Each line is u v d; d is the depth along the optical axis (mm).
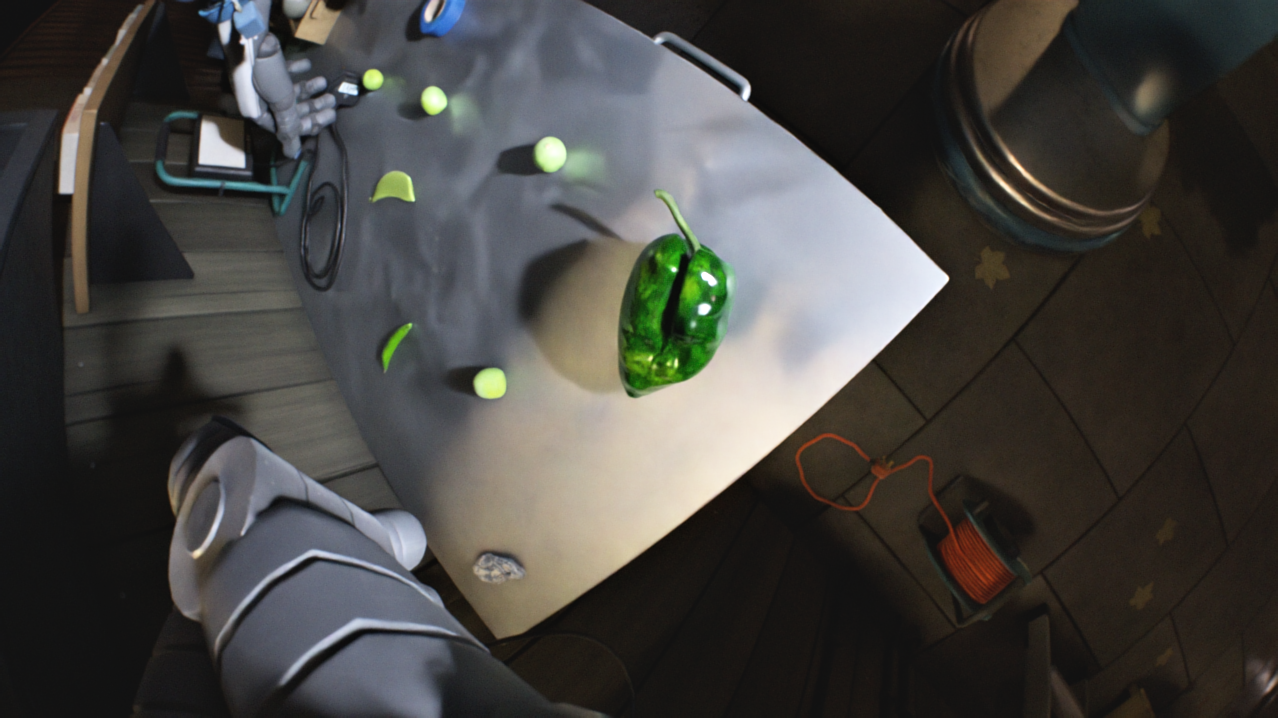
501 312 384
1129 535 688
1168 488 623
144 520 240
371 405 506
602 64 316
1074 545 781
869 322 253
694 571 765
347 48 506
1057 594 800
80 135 164
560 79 335
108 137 219
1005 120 604
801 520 1146
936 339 954
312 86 409
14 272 80
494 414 400
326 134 533
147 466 273
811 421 1115
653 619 622
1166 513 621
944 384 953
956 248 908
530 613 414
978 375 912
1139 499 677
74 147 171
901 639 1022
